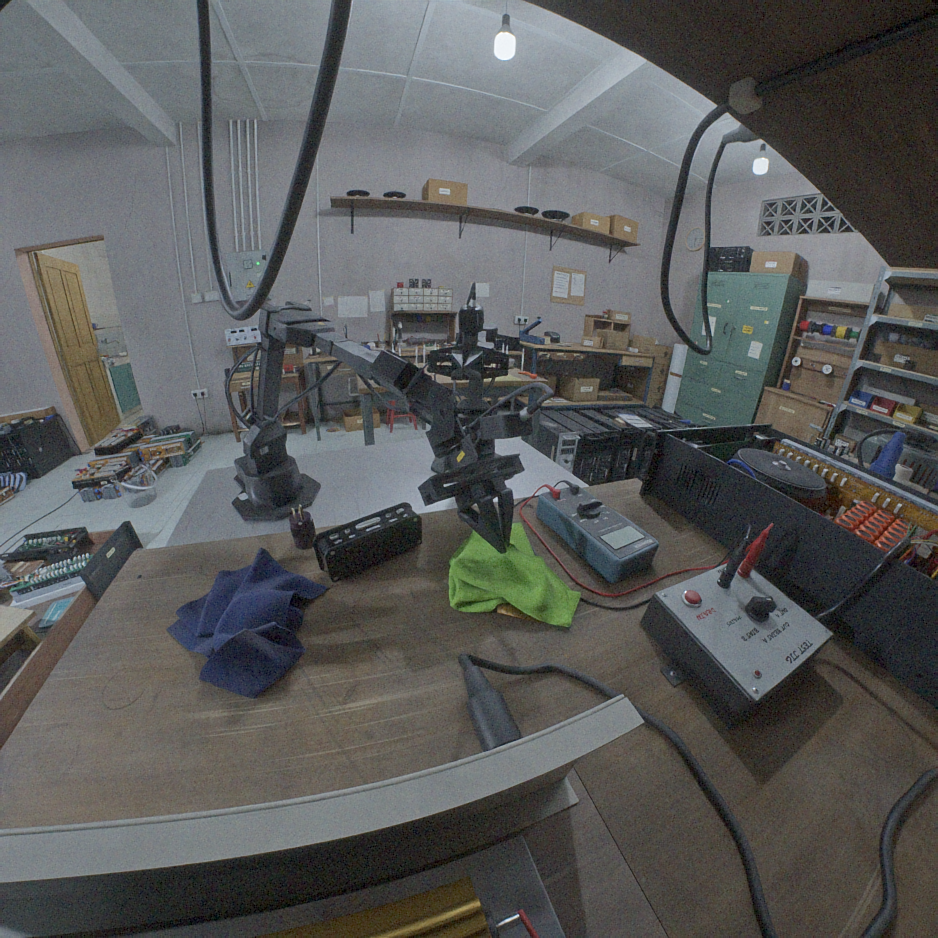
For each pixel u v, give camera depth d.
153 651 0.285
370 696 0.287
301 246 2.794
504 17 1.037
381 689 0.295
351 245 2.955
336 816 0.097
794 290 2.363
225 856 0.077
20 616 0.783
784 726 0.235
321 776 0.214
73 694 0.218
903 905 0.100
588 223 3.288
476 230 3.268
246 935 0.075
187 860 0.073
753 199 2.631
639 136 2.340
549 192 3.269
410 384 0.429
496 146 2.865
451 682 0.308
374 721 0.265
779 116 0.094
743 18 0.057
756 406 2.866
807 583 0.361
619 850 0.163
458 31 1.353
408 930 0.077
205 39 0.090
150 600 0.346
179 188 2.125
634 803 0.200
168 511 1.902
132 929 0.096
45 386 2.315
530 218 3.103
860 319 2.046
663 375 4.230
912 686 0.229
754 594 0.335
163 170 1.997
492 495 0.435
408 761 0.235
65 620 0.949
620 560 0.421
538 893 0.098
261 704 0.262
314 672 0.303
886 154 0.089
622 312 4.103
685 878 0.149
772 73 0.074
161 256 2.331
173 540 0.562
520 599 0.383
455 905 0.086
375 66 1.643
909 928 0.089
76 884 0.093
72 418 2.600
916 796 0.148
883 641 0.264
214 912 0.114
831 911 0.111
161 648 0.290
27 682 0.715
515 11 1.188
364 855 0.159
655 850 0.168
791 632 0.279
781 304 2.393
